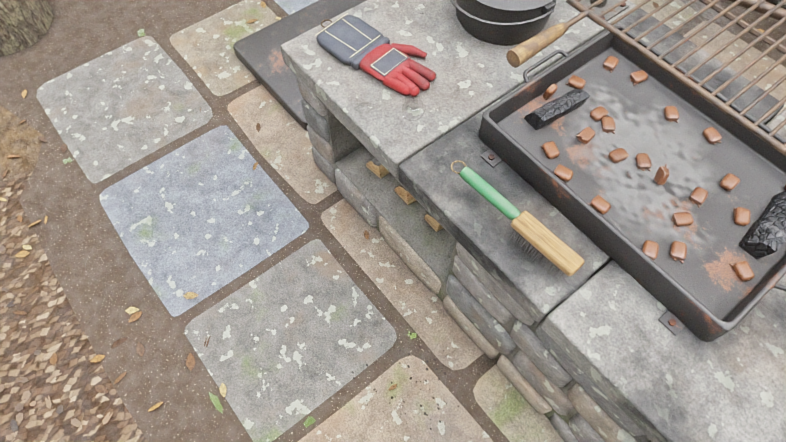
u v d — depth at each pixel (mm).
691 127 1245
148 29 2121
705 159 1201
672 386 965
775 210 1102
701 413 942
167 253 1638
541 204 1151
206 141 1849
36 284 1587
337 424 1399
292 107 1868
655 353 994
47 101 1934
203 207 1719
